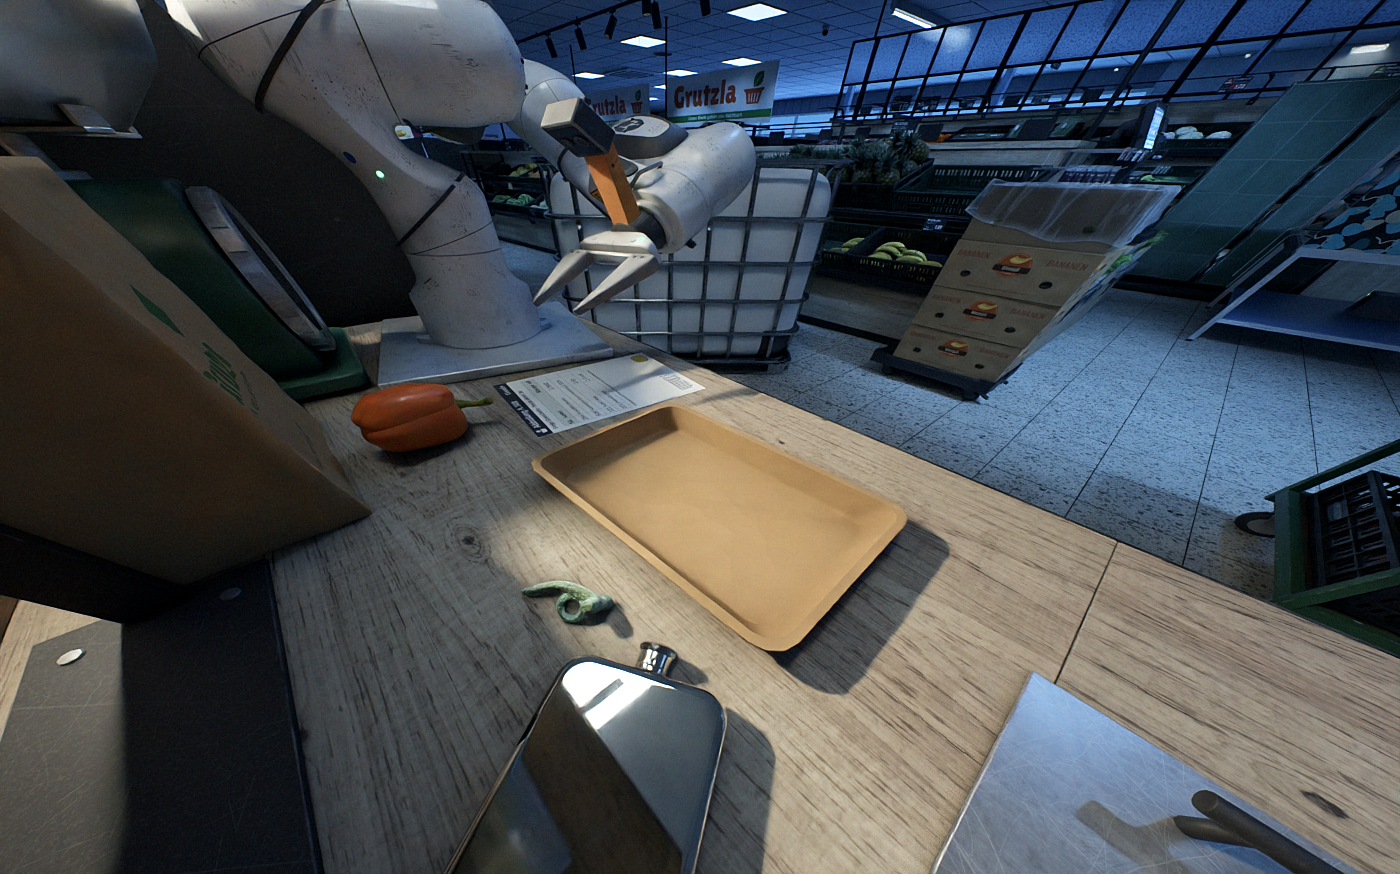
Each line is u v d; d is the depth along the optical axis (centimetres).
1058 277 150.6
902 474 34.5
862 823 16.1
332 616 23.1
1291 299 301.4
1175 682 20.7
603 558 26.8
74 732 17.9
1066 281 149.7
